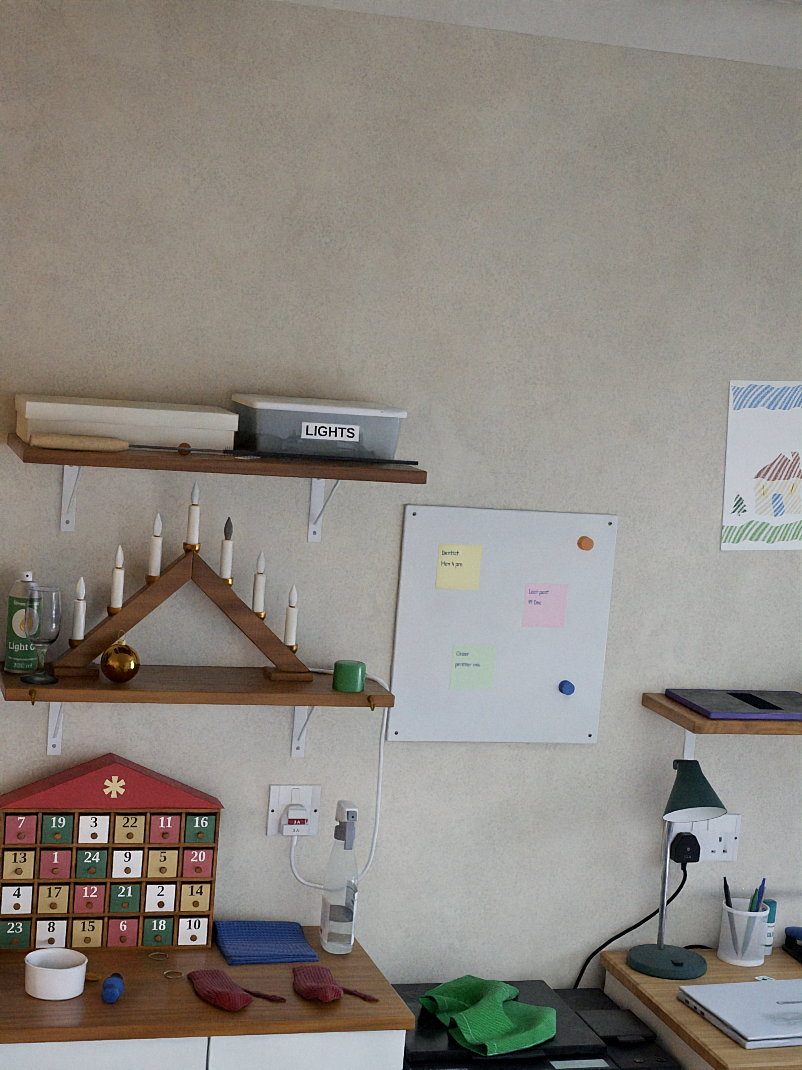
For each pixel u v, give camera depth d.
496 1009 2.968
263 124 2.965
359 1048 2.796
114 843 2.951
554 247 3.131
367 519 3.103
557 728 3.239
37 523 2.950
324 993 2.804
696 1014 3.043
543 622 3.204
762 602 3.332
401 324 3.074
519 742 3.224
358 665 2.947
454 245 3.081
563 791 3.272
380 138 3.022
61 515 2.955
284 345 3.023
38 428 2.749
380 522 3.110
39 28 2.849
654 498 3.245
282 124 2.974
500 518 3.157
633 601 3.261
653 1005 3.095
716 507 3.281
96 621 2.998
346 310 3.044
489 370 3.128
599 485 3.213
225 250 2.975
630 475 3.227
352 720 3.144
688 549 3.277
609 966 3.272
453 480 3.136
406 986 3.155
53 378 2.926
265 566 3.064
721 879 3.385
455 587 3.150
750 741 3.364
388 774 3.175
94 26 2.871
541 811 3.265
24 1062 2.653
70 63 2.869
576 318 3.159
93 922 2.958
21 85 2.853
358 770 3.159
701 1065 2.943
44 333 2.913
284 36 2.956
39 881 2.924
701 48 3.150
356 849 3.177
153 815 2.963
